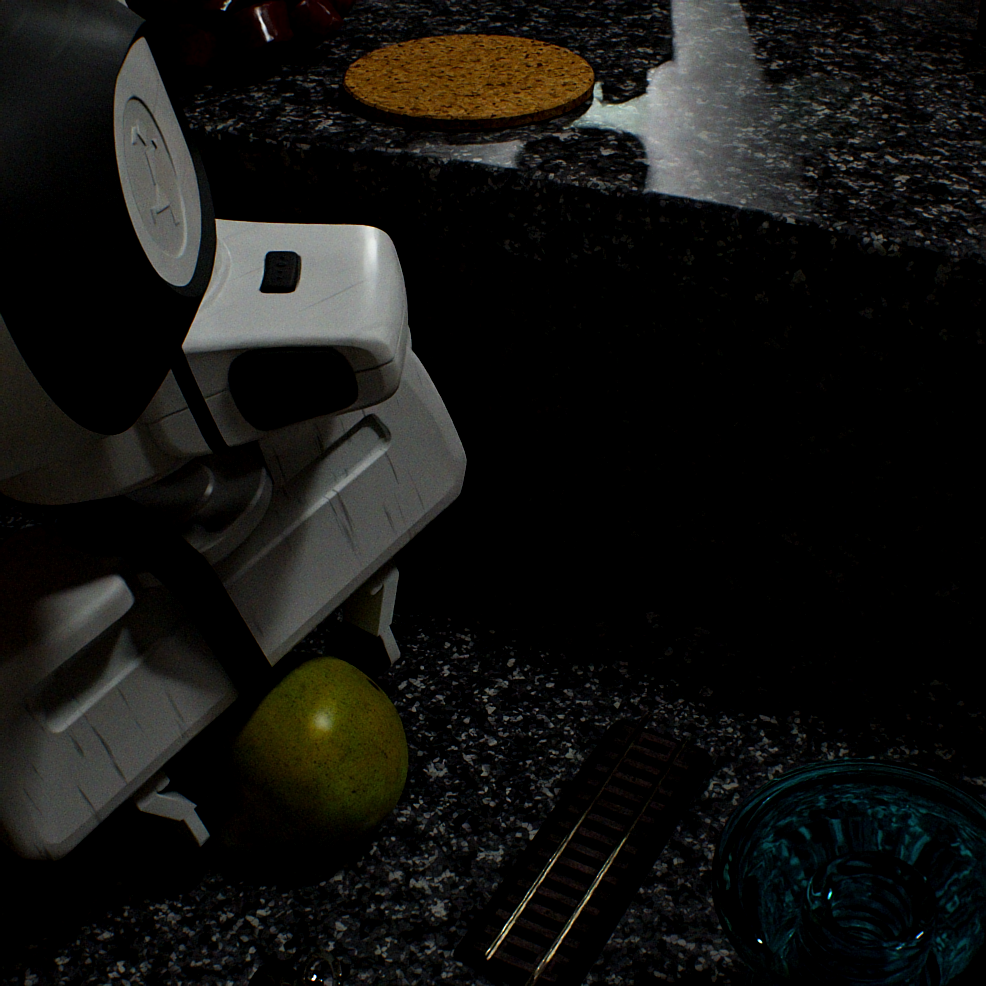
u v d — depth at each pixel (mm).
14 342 240
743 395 544
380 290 380
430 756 539
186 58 560
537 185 491
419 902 482
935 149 513
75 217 243
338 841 476
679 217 476
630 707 560
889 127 530
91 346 252
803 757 536
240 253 391
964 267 444
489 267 558
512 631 597
